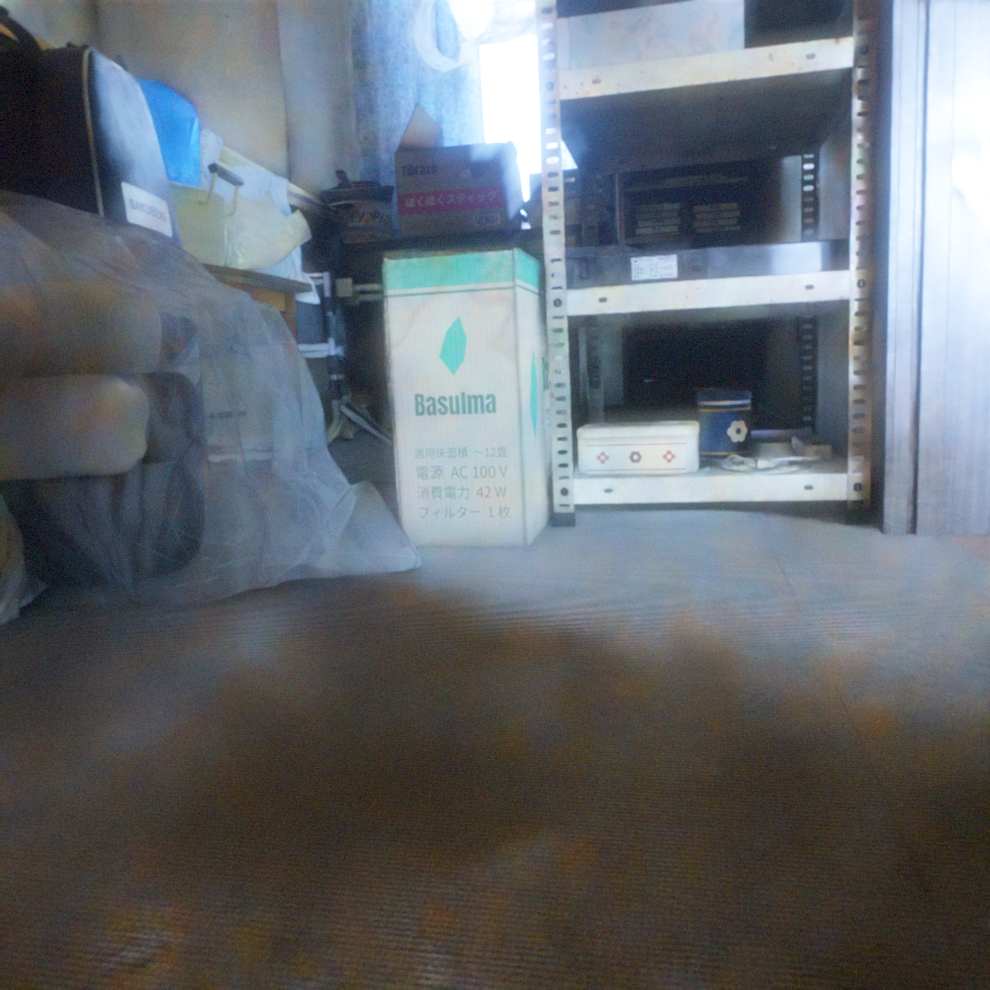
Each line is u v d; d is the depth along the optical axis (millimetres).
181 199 1697
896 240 1110
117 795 536
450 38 3514
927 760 530
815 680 668
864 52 1148
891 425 1148
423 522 1237
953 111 1073
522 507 1202
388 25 3561
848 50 1156
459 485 1217
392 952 379
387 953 378
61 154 1292
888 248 1118
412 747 585
